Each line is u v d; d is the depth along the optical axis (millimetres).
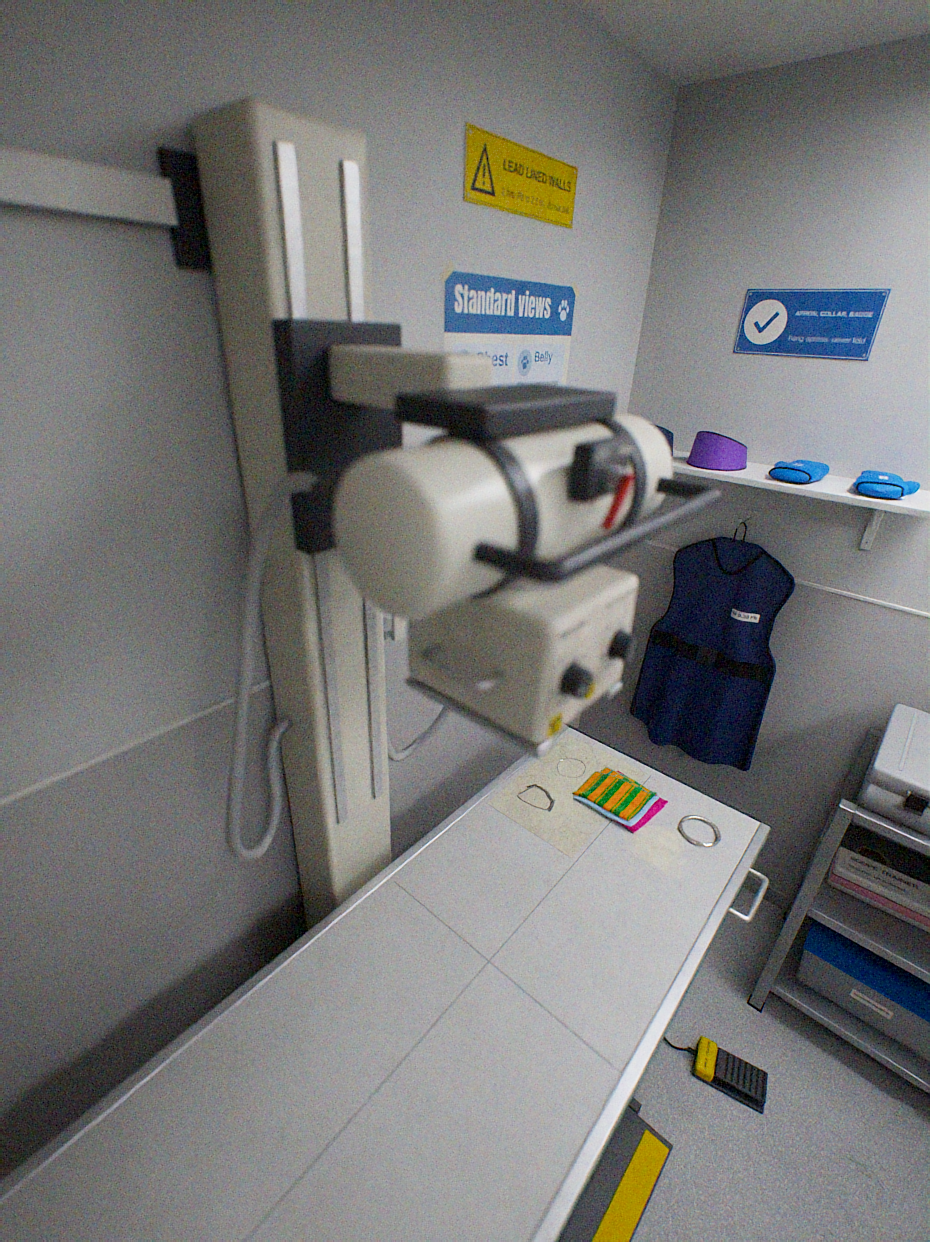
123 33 684
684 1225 1387
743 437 1727
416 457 510
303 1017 1021
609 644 739
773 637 1858
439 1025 1018
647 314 1789
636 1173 1344
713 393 1741
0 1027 975
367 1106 909
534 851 1363
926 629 1582
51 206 665
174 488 902
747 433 1716
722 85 1487
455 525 495
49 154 671
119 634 913
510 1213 805
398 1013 1033
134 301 781
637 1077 956
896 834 1385
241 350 836
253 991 1058
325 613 997
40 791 896
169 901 1156
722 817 1482
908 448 1483
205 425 906
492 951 1141
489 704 714
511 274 1305
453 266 1169
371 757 1238
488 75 1085
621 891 1275
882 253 1394
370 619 1086
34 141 658
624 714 2348
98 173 686
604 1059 979
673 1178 1463
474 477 524
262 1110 899
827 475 1607
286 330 739
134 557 891
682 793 1554
